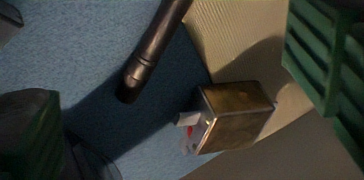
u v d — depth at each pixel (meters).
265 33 0.330
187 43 0.307
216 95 0.337
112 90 0.308
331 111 0.090
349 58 0.078
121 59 0.292
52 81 0.280
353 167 0.448
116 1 0.259
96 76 0.293
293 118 0.430
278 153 0.475
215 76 0.342
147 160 0.385
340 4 0.087
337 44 0.085
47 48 0.261
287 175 0.462
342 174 0.447
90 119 0.319
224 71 0.342
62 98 0.293
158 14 0.263
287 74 0.379
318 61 0.093
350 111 0.076
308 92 0.096
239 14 0.305
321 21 0.089
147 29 0.274
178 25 0.267
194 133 0.348
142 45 0.276
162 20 0.262
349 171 0.447
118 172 0.355
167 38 0.270
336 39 0.085
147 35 0.272
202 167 0.492
